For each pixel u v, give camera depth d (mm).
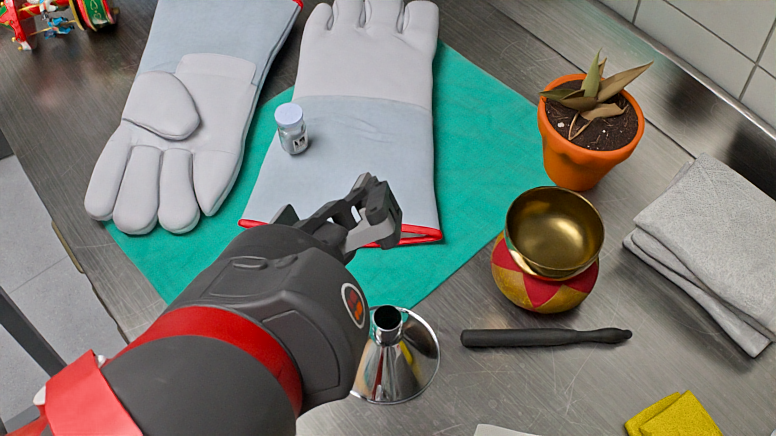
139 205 734
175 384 265
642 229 693
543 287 650
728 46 690
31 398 1596
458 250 731
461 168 789
